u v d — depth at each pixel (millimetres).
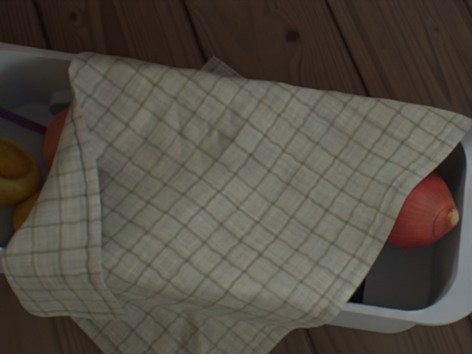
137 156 738
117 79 746
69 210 688
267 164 739
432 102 882
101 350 757
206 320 749
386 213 696
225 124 745
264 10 914
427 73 896
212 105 746
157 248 682
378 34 911
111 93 745
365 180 721
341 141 742
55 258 671
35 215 683
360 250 696
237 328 745
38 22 889
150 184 725
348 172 731
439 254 777
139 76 745
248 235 708
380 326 736
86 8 899
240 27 903
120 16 898
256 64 886
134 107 744
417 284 783
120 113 743
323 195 723
